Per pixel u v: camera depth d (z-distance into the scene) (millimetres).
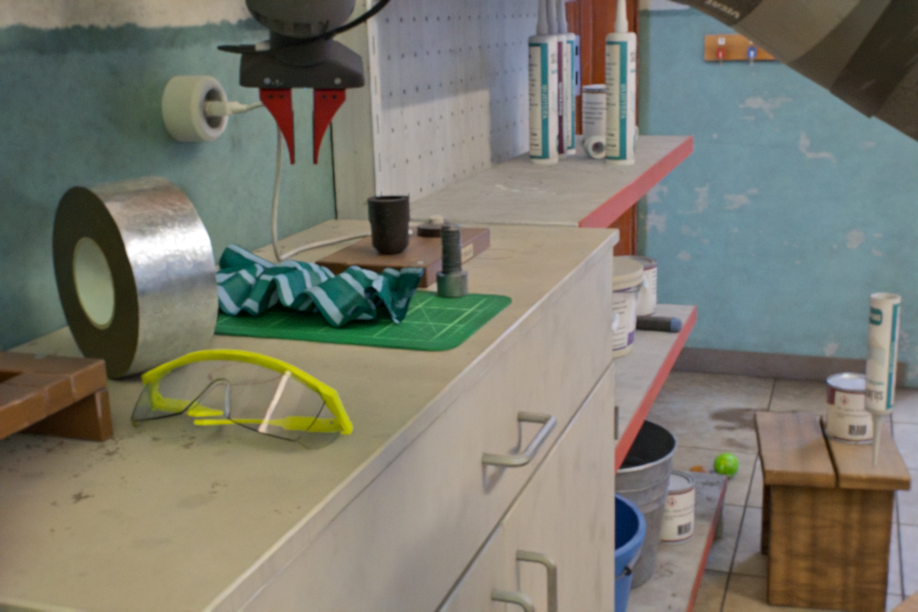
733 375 3539
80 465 666
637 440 2101
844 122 3256
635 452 2106
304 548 595
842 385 2187
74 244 827
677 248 3511
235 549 554
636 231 3518
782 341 3474
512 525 978
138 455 679
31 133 932
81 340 852
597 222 1467
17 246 924
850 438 2172
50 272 963
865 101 534
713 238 3466
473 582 880
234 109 1110
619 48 1837
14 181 916
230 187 1234
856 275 3351
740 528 2505
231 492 621
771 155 3347
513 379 956
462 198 1594
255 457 670
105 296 850
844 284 3369
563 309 1111
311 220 1423
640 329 2208
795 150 3320
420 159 1677
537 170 1854
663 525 2125
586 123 2139
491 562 924
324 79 1012
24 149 925
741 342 3518
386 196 1135
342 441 691
